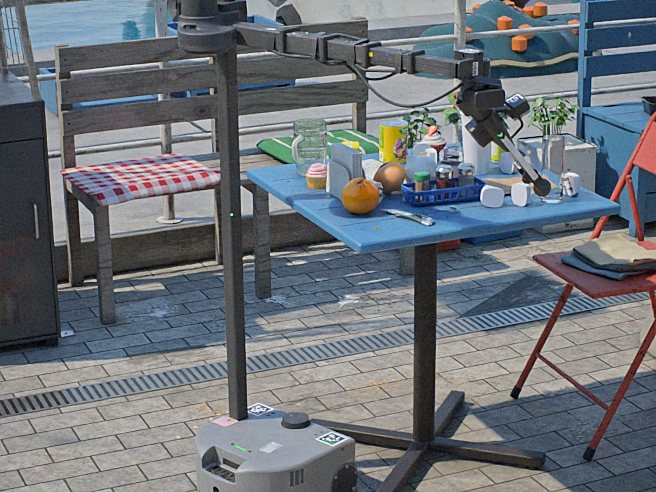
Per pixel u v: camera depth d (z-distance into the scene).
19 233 4.510
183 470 3.850
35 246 4.543
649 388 4.313
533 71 8.576
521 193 3.531
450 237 3.370
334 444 3.628
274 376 4.434
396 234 3.341
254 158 5.161
